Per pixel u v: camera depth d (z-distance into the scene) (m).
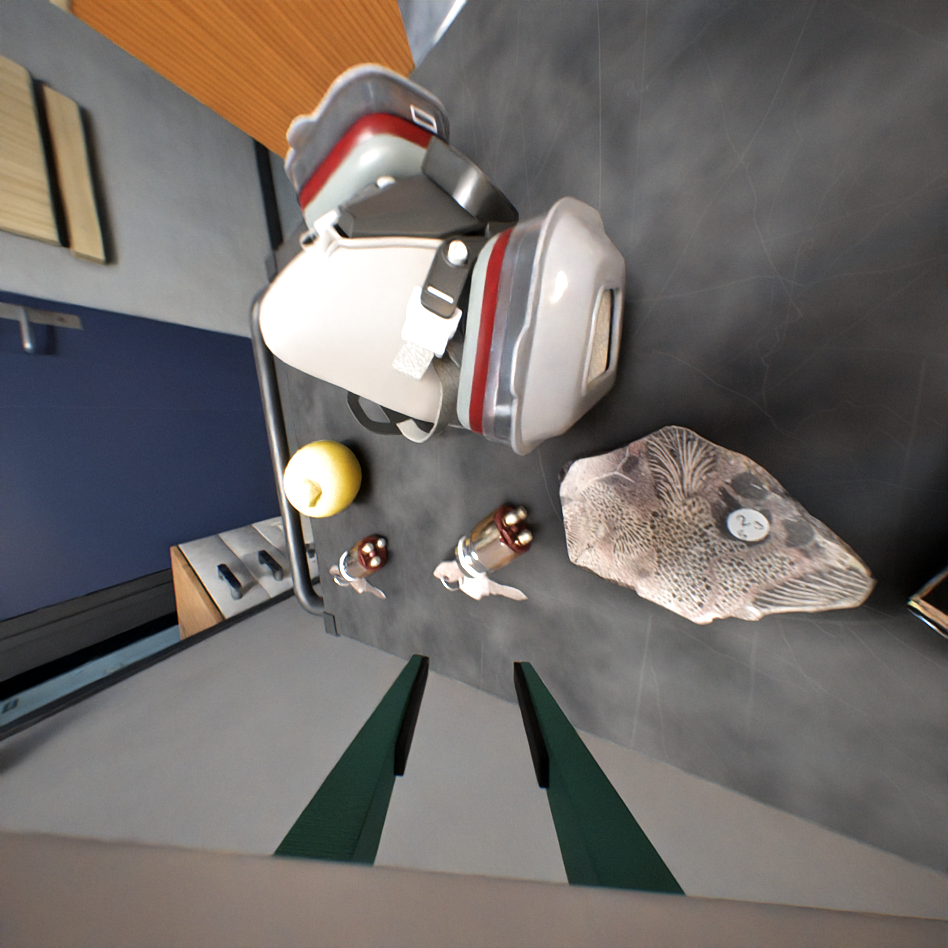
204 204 1.563
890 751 0.118
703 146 0.131
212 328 1.528
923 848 0.115
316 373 0.135
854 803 0.125
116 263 1.273
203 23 0.663
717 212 0.130
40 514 0.965
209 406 1.362
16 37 1.126
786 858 0.166
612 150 0.150
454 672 0.256
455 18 0.192
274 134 0.897
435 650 0.267
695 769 0.158
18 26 1.133
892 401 0.109
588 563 0.167
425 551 0.261
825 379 0.117
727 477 0.129
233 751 0.303
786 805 0.138
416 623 0.279
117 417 1.127
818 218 0.114
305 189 0.167
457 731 0.278
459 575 0.229
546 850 0.187
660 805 0.198
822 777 0.130
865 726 0.121
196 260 1.506
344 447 0.276
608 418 0.164
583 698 0.190
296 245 0.331
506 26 0.174
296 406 0.369
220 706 0.372
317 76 0.786
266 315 0.122
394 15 0.705
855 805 0.125
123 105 1.349
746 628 0.139
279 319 0.118
